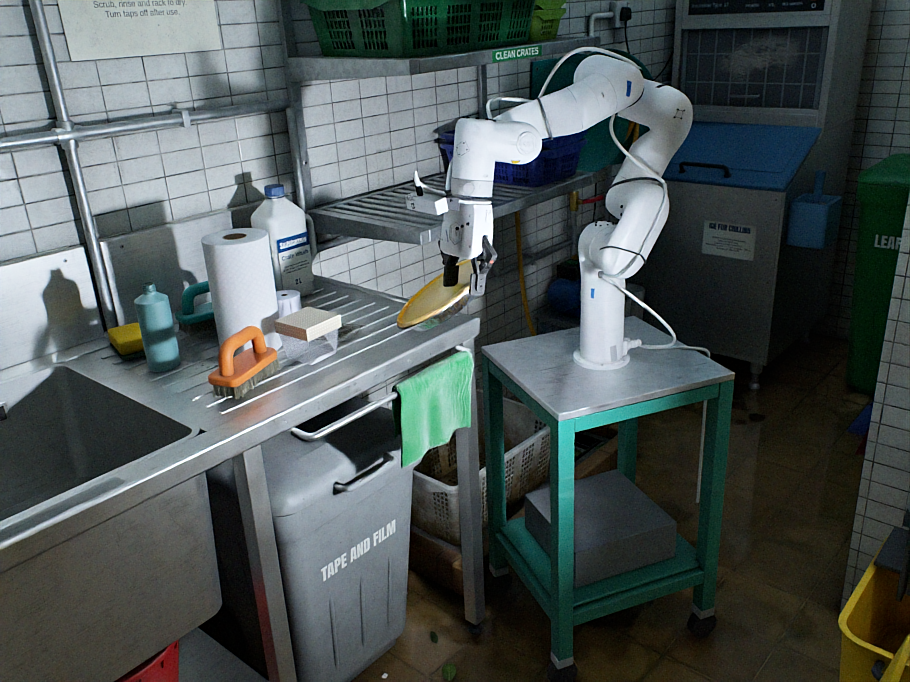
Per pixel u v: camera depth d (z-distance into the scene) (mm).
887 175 2825
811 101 3068
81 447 1688
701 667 1952
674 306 3331
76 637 1261
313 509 1628
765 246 3008
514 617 2130
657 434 2967
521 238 2893
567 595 1802
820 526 2432
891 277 2942
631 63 1582
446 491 2215
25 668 1210
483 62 1903
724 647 2007
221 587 1914
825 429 2952
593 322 1781
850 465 2729
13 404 1582
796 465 2741
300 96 2019
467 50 1921
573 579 1892
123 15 1664
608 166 3172
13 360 1630
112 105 1690
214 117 1828
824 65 2987
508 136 1440
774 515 2490
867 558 2002
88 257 1720
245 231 1617
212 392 1490
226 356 1435
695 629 2015
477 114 2566
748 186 2955
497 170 2299
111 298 1759
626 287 3425
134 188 1764
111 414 1553
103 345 1713
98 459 1657
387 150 2305
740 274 3104
